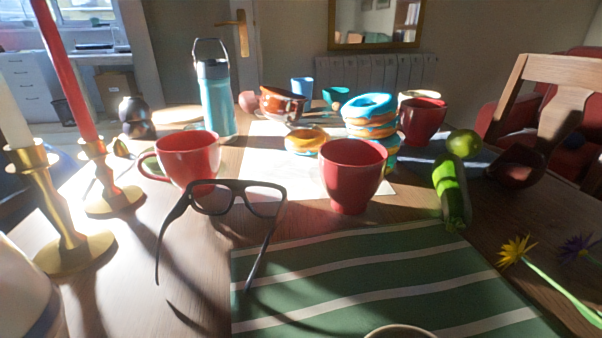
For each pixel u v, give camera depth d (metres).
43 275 0.220
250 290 0.309
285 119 0.770
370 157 0.450
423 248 0.363
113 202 0.452
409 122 0.621
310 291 0.309
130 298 0.307
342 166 0.372
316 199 0.472
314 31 1.564
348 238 0.380
